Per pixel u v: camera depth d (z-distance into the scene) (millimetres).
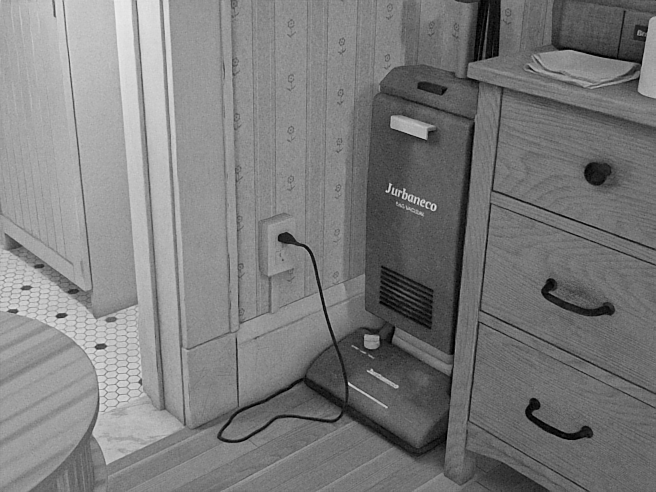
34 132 2195
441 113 1663
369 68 1891
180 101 1585
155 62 1573
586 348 1414
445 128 1653
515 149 1410
